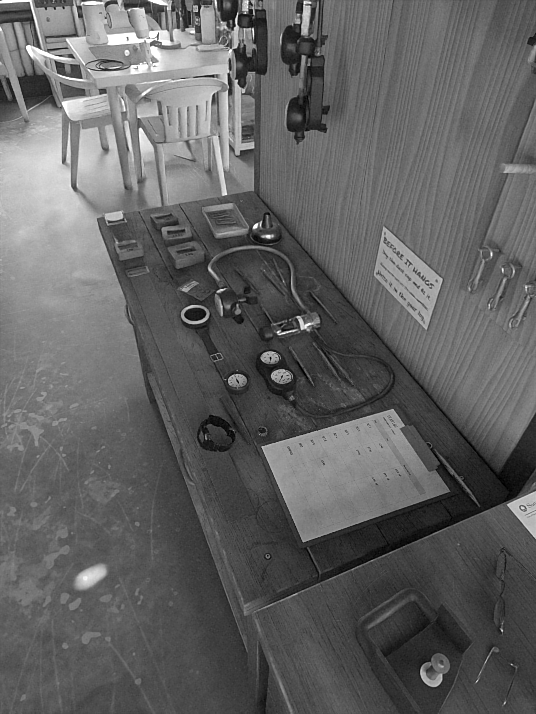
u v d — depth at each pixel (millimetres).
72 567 1675
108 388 2227
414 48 912
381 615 662
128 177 3451
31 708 1400
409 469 998
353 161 1185
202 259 1474
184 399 1112
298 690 622
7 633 1531
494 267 855
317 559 871
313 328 1265
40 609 1581
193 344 1239
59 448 2001
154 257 1495
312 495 952
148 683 1448
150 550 1721
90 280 2772
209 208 1676
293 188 1516
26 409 2134
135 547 1727
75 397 2187
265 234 1538
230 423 1072
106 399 2183
